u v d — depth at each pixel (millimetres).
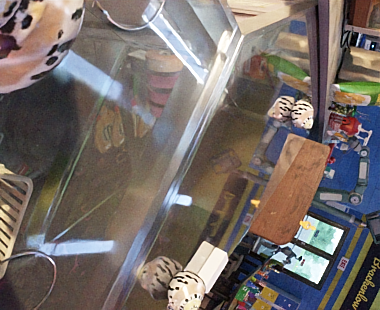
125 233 348
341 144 3435
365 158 1725
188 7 270
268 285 6808
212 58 348
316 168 1360
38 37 101
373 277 5908
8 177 260
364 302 5860
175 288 450
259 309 6593
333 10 675
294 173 1406
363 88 1033
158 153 353
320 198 2005
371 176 4886
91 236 1819
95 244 1884
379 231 1635
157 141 357
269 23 432
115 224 358
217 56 345
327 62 876
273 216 1407
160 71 562
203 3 279
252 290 3993
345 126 2098
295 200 1374
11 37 93
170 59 547
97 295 346
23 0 86
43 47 106
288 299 6344
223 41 340
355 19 894
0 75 105
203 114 350
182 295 442
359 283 6023
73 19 110
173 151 344
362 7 824
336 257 6444
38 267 1518
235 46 355
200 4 276
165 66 552
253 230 1437
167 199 353
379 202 4716
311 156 1384
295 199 1375
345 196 1886
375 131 5013
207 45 341
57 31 106
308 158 1389
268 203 1434
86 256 1848
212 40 322
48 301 1680
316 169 1359
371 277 5929
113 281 340
